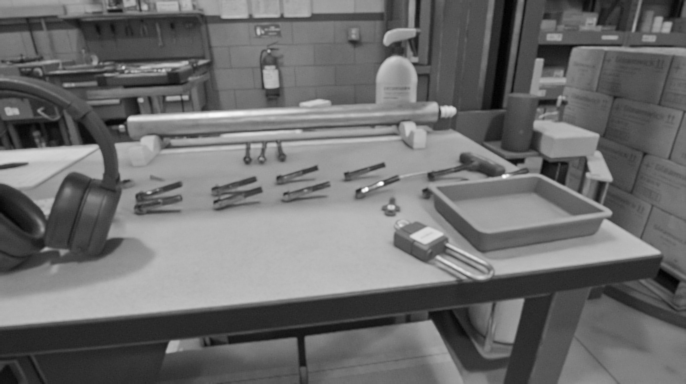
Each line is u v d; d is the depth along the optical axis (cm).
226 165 64.1
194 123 71.6
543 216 44.1
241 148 72.6
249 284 33.6
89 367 47.4
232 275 34.8
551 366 47.3
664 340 137.6
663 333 140.9
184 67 109.3
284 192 49.5
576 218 37.8
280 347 89.2
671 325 144.6
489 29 122.6
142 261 37.1
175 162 66.2
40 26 312.4
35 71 275.3
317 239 40.7
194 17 326.0
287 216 45.9
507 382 53.3
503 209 46.0
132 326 30.2
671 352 132.1
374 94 382.7
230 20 334.9
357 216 45.6
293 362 85.1
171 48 333.2
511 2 138.0
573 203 43.6
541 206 46.6
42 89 31.0
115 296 32.1
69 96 33.2
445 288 33.6
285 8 337.0
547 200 47.6
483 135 134.6
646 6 387.2
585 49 182.1
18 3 302.8
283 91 367.7
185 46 334.3
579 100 189.2
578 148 118.0
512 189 49.2
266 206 48.7
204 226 43.8
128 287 33.3
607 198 176.3
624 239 39.4
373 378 80.7
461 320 133.3
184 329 31.1
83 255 38.2
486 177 56.9
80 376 45.2
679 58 136.4
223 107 365.1
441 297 34.0
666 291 151.1
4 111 285.5
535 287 35.4
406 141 74.9
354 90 377.9
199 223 44.5
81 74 271.8
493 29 126.5
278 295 32.1
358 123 76.8
